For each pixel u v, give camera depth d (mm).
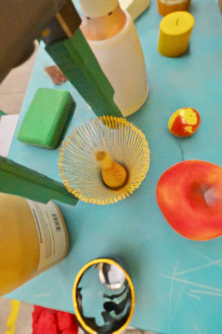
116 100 204
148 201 191
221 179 122
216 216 113
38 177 87
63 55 83
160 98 233
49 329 338
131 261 175
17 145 256
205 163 132
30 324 846
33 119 233
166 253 171
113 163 124
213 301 152
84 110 253
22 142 237
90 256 184
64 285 180
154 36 275
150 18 291
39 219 151
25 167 92
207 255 164
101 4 133
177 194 124
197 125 176
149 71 253
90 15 141
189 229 121
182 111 178
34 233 135
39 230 143
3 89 1488
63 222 194
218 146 196
